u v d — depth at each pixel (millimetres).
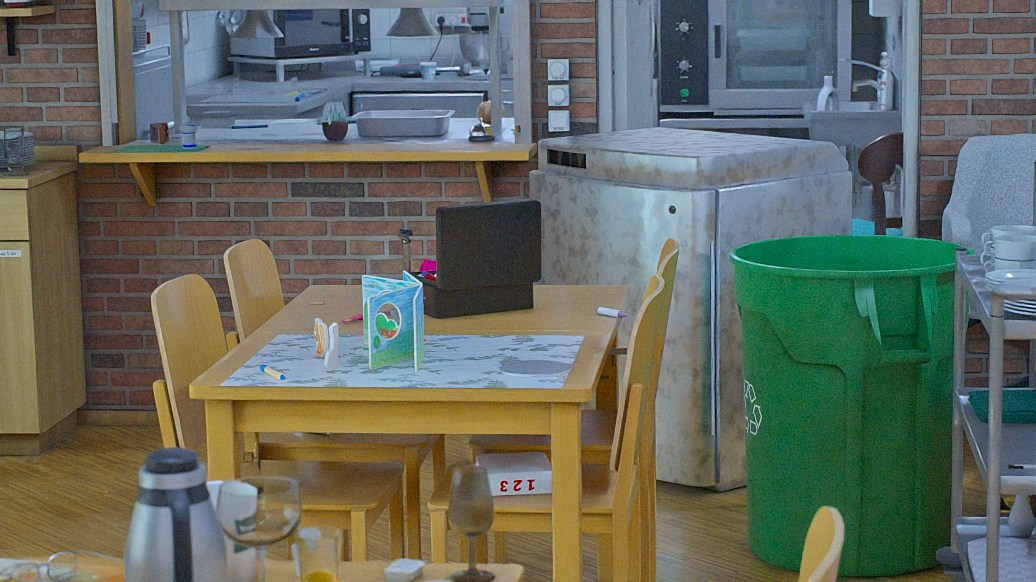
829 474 5495
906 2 6885
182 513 2737
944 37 6842
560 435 4351
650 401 4967
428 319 5060
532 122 7029
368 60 10463
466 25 10719
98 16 7083
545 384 4337
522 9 6929
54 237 7009
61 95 7186
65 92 7180
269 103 9031
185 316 4790
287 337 4866
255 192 7165
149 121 7553
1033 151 6730
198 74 10127
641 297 6323
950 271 5432
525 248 5103
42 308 6896
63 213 7098
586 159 6470
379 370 4498
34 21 7151
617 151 6360
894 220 7612
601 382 5440
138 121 7422
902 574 5560
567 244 6534
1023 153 6731
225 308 7241
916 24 6865
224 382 4408
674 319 6254
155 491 2809
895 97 8953
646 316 4438
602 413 5340
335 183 7130
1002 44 6822
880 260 5938
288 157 6877
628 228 6323
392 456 5102
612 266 6389
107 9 7076
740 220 6251
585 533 5981
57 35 7150
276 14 10113
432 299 5077
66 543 5971
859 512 5487
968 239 6388
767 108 9914
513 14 6934
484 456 4740
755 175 6290
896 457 5482
